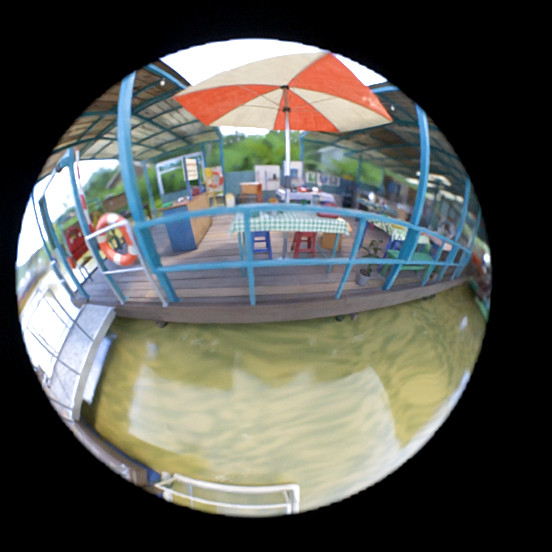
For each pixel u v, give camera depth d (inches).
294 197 114.26
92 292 68.71
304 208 34.72
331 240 89.45
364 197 173.13
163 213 81.63
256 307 57.47
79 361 30.15
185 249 99.73
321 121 46.61
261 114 48.63
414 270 72.13
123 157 22.73
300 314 61.55
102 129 29.77
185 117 72.81
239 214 60.57
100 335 44.84
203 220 112.56
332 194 169.77
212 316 61.34
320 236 109.84
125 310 61.31
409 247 41.72
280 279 71.82
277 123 59.06
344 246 97.22
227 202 179.90
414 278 65.49
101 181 442.55
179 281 74.05
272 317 62.16
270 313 60.34
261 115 49.61
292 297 62.40
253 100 36.22
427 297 68.08
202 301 62.76
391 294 56.72
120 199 114.48
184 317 62.28
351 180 165.52
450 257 42.89
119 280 77.99
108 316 52.97
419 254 57.54
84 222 33.26
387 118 16.77
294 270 76.92
